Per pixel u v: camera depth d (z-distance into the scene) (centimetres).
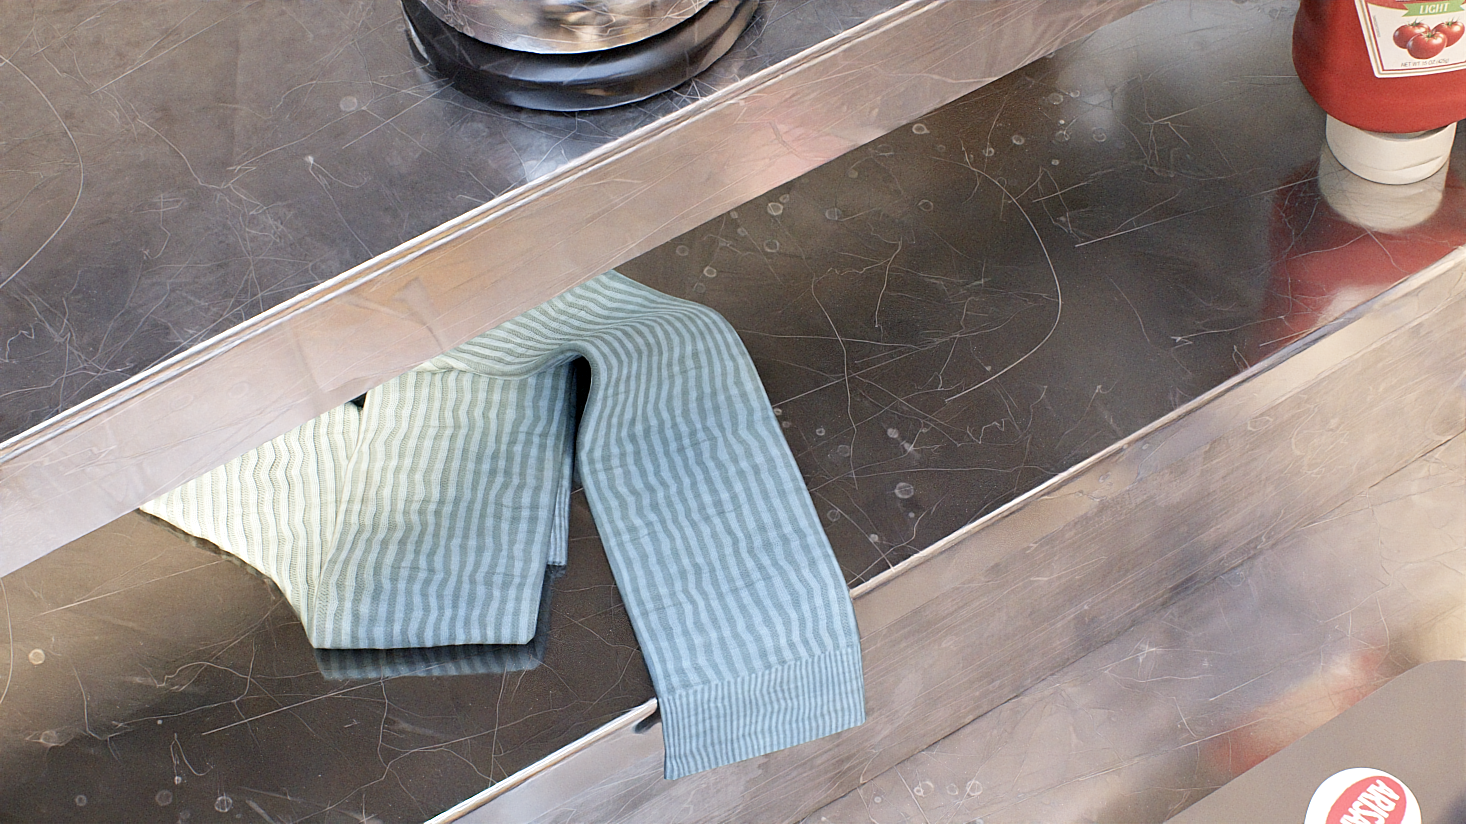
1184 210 104.9
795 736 95.1
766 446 98.5
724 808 100.5
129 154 65.0
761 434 98.8
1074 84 109.1
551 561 95.9
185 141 65.2
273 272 62.6
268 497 97.9
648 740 94.0
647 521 96.7
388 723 92.8
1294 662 107.4
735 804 100.7
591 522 97.4
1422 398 109.5
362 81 66.1
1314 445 107.0
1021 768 105.2
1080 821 103.7
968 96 108.9
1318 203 104.9
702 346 100.2
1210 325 101.5
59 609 96.1
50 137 65.5
